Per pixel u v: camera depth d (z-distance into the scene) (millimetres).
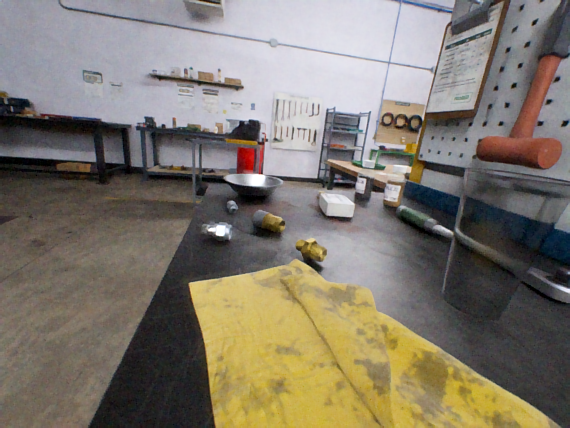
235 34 4575
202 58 4599
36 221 2410
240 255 336
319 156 5548
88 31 4199
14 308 1361
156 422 143
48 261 1805
